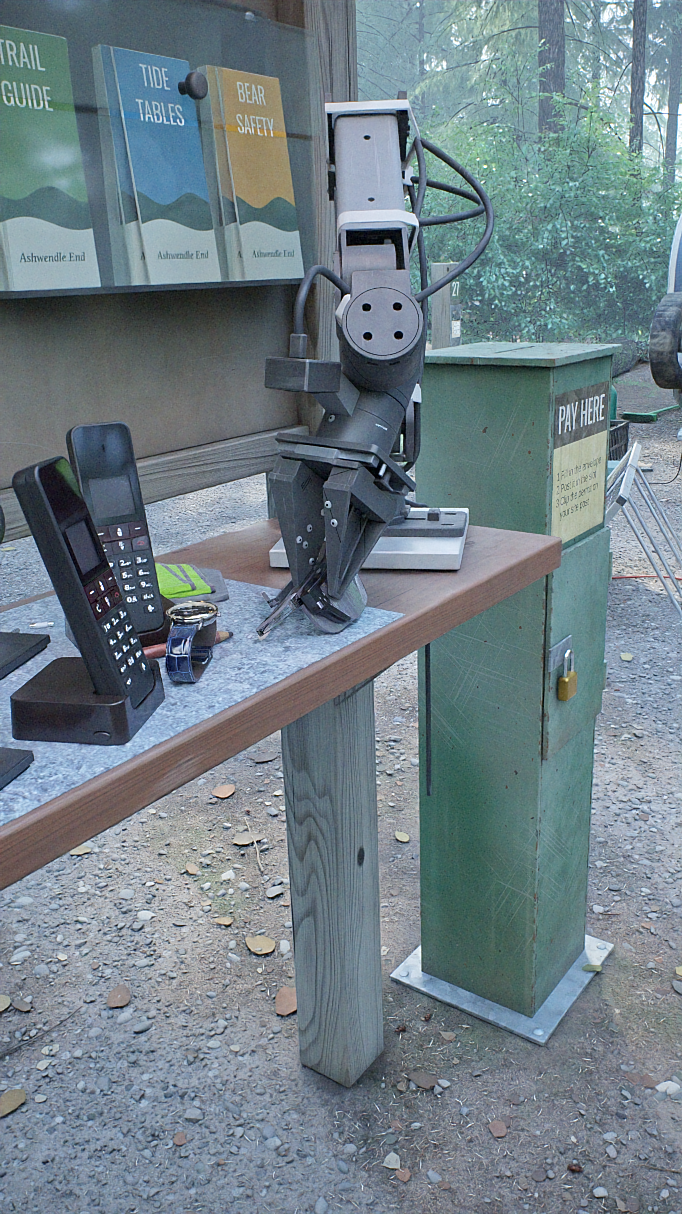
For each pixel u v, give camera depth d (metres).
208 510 5.443
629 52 29.857
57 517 0.626
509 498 1.458
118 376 1.029
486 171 10.931
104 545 0.788
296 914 1.536
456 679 1.601
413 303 0.745
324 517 0.792
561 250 10.998
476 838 1.665
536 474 1.422
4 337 0.915
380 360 0.738
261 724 0.721
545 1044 1.657
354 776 1.445
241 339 1.168
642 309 11.982
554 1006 1.727
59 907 2.066
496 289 10.975
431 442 1.509
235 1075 1.616
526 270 12.060
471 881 1.697
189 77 0.926
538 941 1.668
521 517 1.455
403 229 0.850
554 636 1.493
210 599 0.919
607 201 11.250
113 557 0.792
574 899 1.779
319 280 1.206
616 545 4.529
